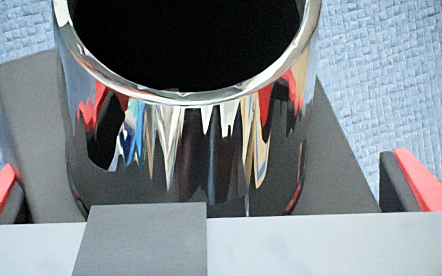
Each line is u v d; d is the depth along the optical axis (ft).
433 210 0.492
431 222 0.260
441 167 0.902
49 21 0.802
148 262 0.233
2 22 0.793
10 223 0.509
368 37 0.870
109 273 0.227
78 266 0.232
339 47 0.865
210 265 0.242
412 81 0.885
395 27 0.876
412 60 0.883
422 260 0.241
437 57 0.889
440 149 0.899
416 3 0.878
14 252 0.252
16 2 0.794
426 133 0.894
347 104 0.872
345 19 0.863
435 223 0.260
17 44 0.797
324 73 0.864
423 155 0.896
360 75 0.872
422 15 0.881
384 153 0.581
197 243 0.243
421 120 0.892
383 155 0.578
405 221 0.262
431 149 0.897
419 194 0.516
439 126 0.897
